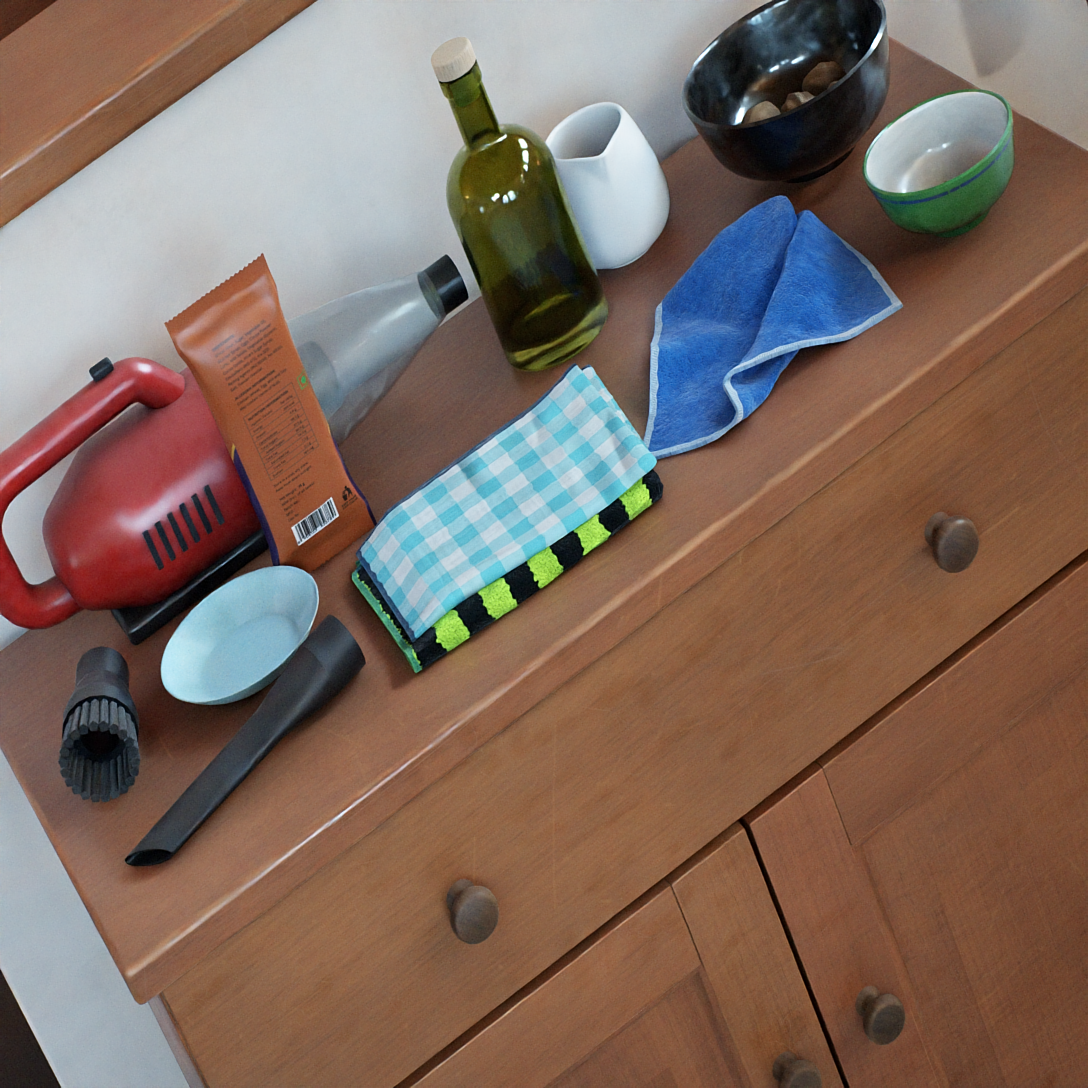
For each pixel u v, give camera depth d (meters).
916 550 2.130
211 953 2.025
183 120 2.299
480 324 2.370
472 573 2.087
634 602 2.047
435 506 2.176
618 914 2.138
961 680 2.173
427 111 2.365
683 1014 2.177
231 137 2.316
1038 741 2.218
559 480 2.130
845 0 2.333
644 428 2.170
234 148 2.319
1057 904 2.259
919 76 2.341
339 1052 2.080
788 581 2.100
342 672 2.089
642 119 2.430
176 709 2.181
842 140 2.256
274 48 2.308
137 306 2.327
